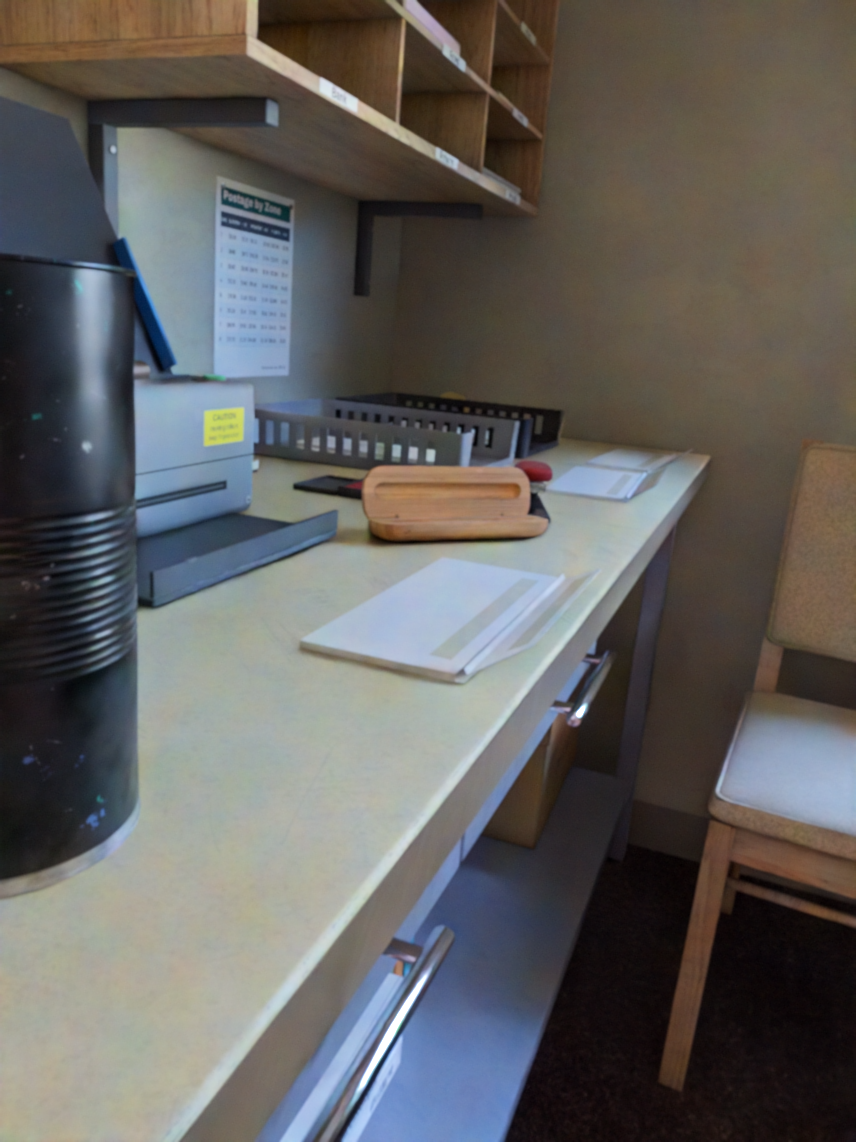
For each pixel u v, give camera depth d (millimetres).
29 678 272
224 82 878
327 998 285
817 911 1406
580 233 1700
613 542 872
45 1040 233
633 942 1609
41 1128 208
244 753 394
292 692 462
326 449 1192
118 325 275
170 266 1183
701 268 1634
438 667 499
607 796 1716
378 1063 357
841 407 1598
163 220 1155
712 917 1222
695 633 1786
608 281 1700
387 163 1245
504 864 1468
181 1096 220
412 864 346
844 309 1562
